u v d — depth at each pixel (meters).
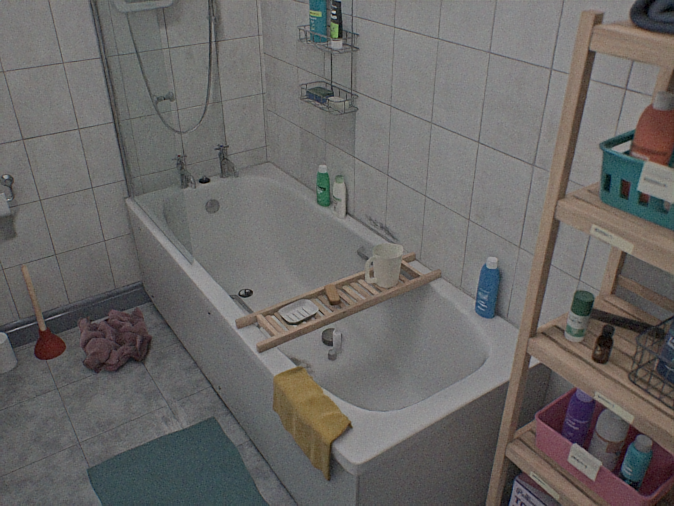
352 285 2.025
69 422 2.261
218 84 2.635
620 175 1.106
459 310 1.941
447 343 2.034
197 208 2.730
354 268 2.430
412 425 1.519
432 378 2.139
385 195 2.233
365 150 2.254
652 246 1.038
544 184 1.610
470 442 1.698
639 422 1.170
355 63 2.147
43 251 2.521
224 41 2.567
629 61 1.320
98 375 2.475
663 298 1.387
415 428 1.511
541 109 1.548
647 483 1.427
